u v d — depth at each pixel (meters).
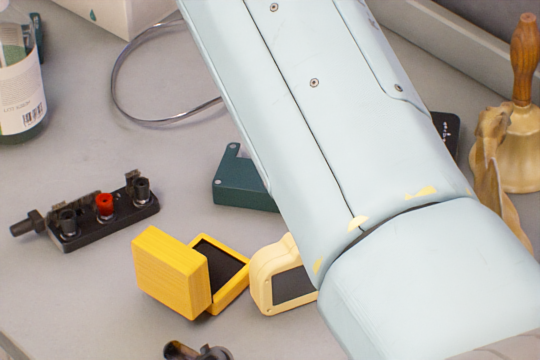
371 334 0.549
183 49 1.404
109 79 1.373
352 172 0.582
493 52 1.312
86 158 1.291
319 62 0.607
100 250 1.206
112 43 1.415
